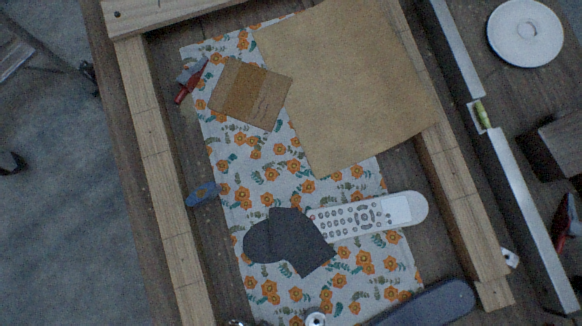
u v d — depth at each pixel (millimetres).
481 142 580
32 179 1400
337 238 565
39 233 1362
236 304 575
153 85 599
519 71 625
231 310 574
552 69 623
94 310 1305
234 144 620
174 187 566
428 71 631
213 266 587
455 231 555
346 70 629
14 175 1406
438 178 556
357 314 564
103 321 1297
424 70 585
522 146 593
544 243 524
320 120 618
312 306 569
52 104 1452
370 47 610
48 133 1431
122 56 609
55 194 1386
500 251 531
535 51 611
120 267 1329
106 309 1304
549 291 527
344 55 633
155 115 588
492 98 618
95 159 1405
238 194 604
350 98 621
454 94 614
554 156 540
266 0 667
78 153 1412
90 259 1338
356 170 604
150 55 641
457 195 548
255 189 605
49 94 1460
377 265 576
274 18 660
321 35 645
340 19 639
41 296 1321
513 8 627
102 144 1415
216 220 599
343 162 604
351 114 617
